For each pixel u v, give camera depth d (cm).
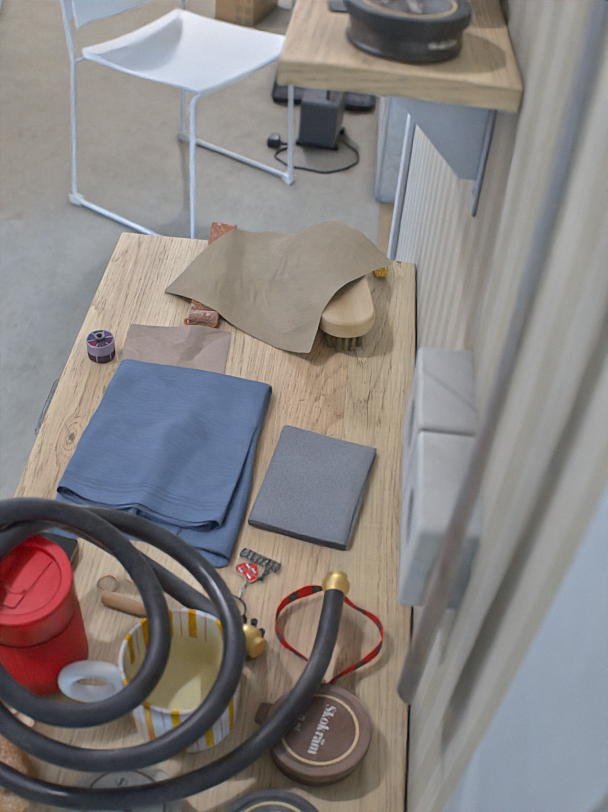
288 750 66.5
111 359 100.5
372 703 73.0
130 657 69.4
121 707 61.8
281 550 83.7
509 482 47.4
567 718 31.4
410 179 145.3
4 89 312.4
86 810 60.8
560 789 30.6
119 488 86.2
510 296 52.7
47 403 106.8
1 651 65.6
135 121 297.2
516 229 52.7
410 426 67.3
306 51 54.4
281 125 300.1
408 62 54.0
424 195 116.8
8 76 320.5
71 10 223.3
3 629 62.9
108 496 85.6
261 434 94.1
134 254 115.0
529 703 37.0
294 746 66.8
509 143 57.4
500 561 47.0
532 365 45.1
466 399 61.5
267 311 107.7
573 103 27.8
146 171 273.9
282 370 101.2
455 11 54.0
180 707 70.8
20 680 68.4
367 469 90.1
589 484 33.1
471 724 48.1
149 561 76.0
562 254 41.0
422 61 54.0
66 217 253.9
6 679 59.5
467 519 41.1
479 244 66.5
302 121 281.9
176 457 88.9
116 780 63.6
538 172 47.7
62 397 96.0
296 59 53.5
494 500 50.8
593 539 31.7
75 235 247.7
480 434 38.4
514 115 56.3
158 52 234.9
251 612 78.7
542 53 48.7
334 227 112.8
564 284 40.2
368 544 84.8
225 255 113.1
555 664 34.1
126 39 239.2
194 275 110.5
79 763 58.9
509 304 52.8
